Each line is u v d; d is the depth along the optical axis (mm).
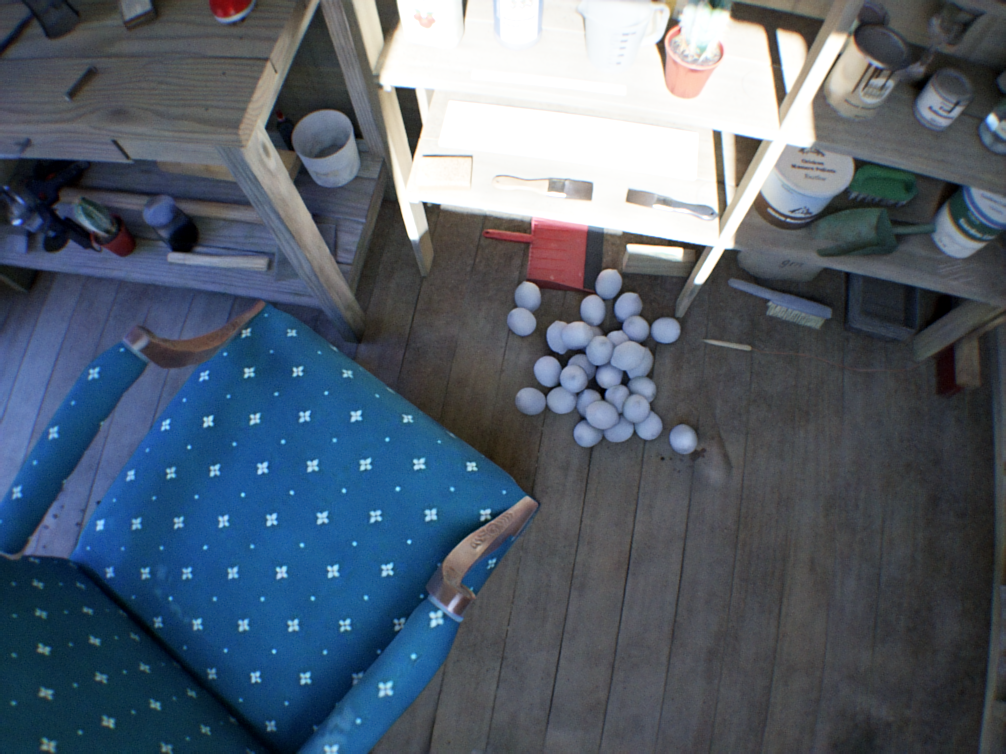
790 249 1246
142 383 1608
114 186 1547
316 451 1083
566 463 1527
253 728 1018
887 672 1363
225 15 807
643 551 1464
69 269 1480
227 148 867
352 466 1078
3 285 1711
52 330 1661
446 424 1560
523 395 1505
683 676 1381
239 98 796
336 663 999
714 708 1359
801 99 855
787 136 929
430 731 1360
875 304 1565
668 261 1586
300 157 1431
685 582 1441
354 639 1005
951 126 933
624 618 1422
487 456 1536
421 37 969
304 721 992
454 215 1725
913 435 1524
